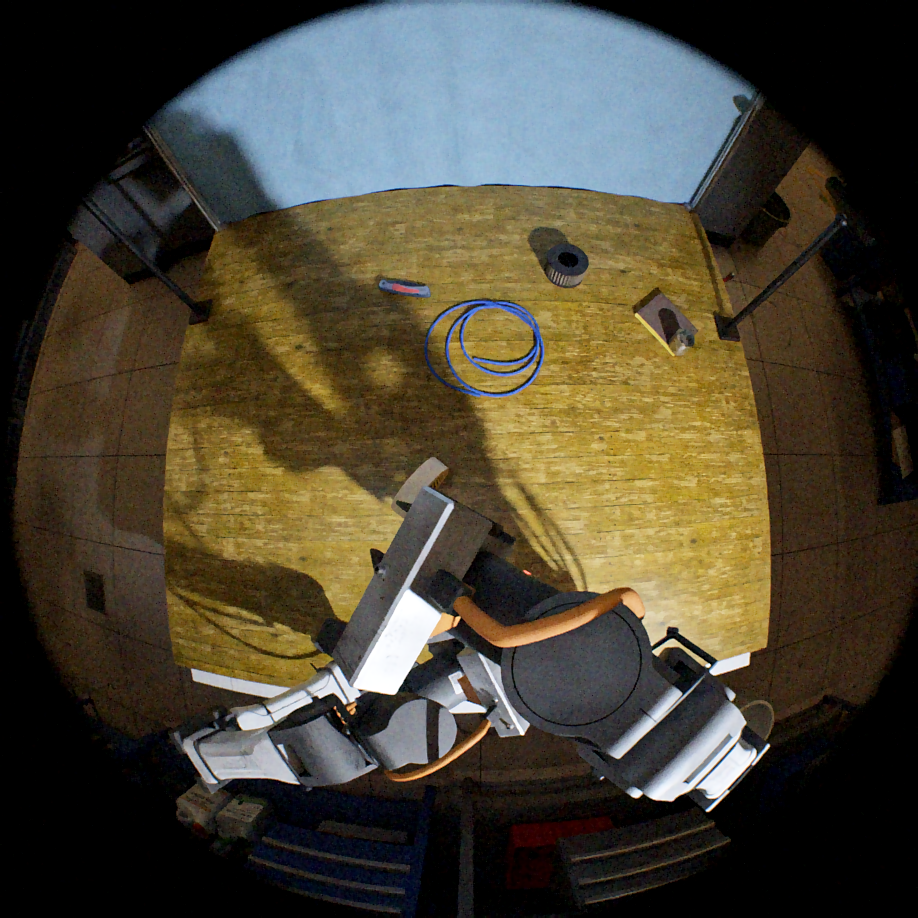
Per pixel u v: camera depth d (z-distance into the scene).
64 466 1.538
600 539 0.748
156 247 1.574
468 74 0.544
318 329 0.820
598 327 0.821
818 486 1.524
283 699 0.476
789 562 1.466
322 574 0.737
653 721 0.124
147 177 1.076
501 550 0.272
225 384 0.802
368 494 0.763
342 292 0.835
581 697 0.133
